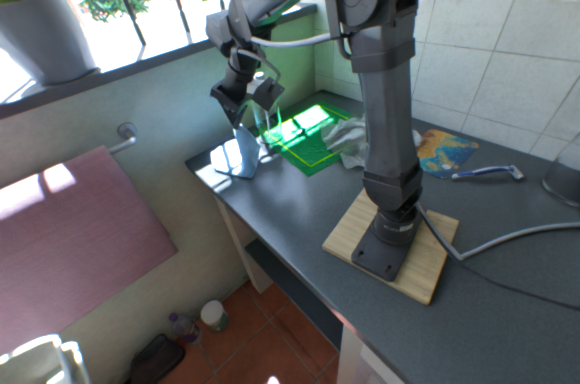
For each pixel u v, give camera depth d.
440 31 0.610
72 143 0.591
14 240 0.513
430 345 0.352
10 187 0.500
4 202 0.491
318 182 0.616
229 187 0.643
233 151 0.701
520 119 0.581
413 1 0.277
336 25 0.279
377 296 0.408
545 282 0.392
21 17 0.438
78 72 0.527
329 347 1.098
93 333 0.878
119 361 1.024
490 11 0.527
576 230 0.446
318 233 0.509
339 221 0.510
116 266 0.694
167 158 0.758
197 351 1.151
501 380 0.317
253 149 0.680
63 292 0.630
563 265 0.407
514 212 0.488
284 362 1.079
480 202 0.514
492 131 0.635
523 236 0.450
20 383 0.503
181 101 0.707
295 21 0.824
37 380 0.521
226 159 0.687
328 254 0.473
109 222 0.626
